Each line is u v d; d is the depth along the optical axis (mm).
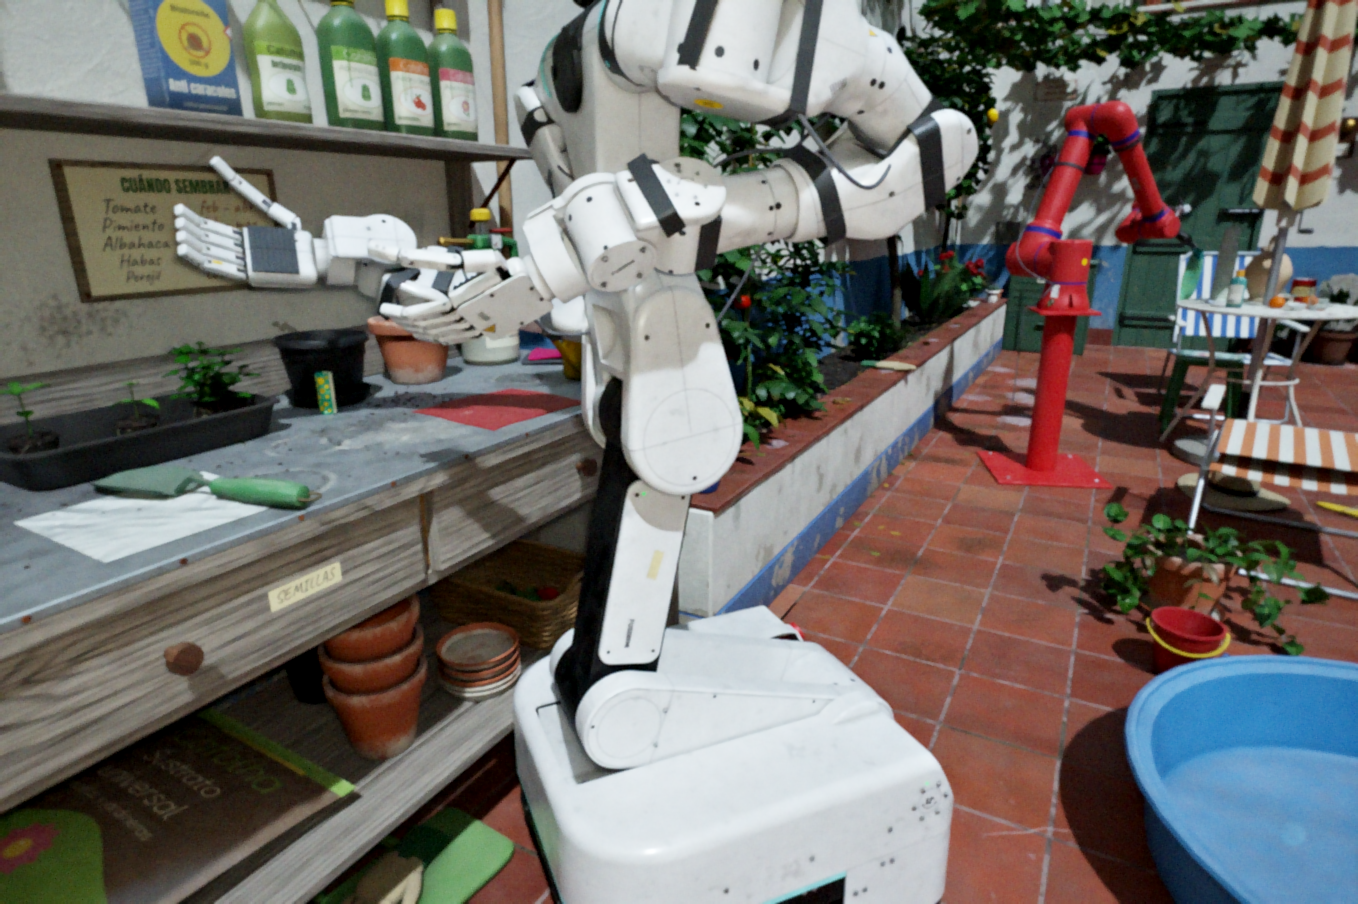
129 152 1172
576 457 1300
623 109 858
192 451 1031
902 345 4462
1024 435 4082
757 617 1494
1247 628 2176
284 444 1083
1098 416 4450
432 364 1460
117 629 707
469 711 1381
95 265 1146
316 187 1448
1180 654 1883
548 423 1187
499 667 1398
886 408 3277
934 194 851
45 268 1101
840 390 3096
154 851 950
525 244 1975
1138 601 2284
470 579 1804
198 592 768
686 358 940
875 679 1953
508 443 1112
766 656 1338
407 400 1339
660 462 964
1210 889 1186
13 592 658
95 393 1130
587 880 983
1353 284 5883
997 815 1509
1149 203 3367
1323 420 4324
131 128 1047
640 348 913
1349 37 3032
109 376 1142
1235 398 3893
